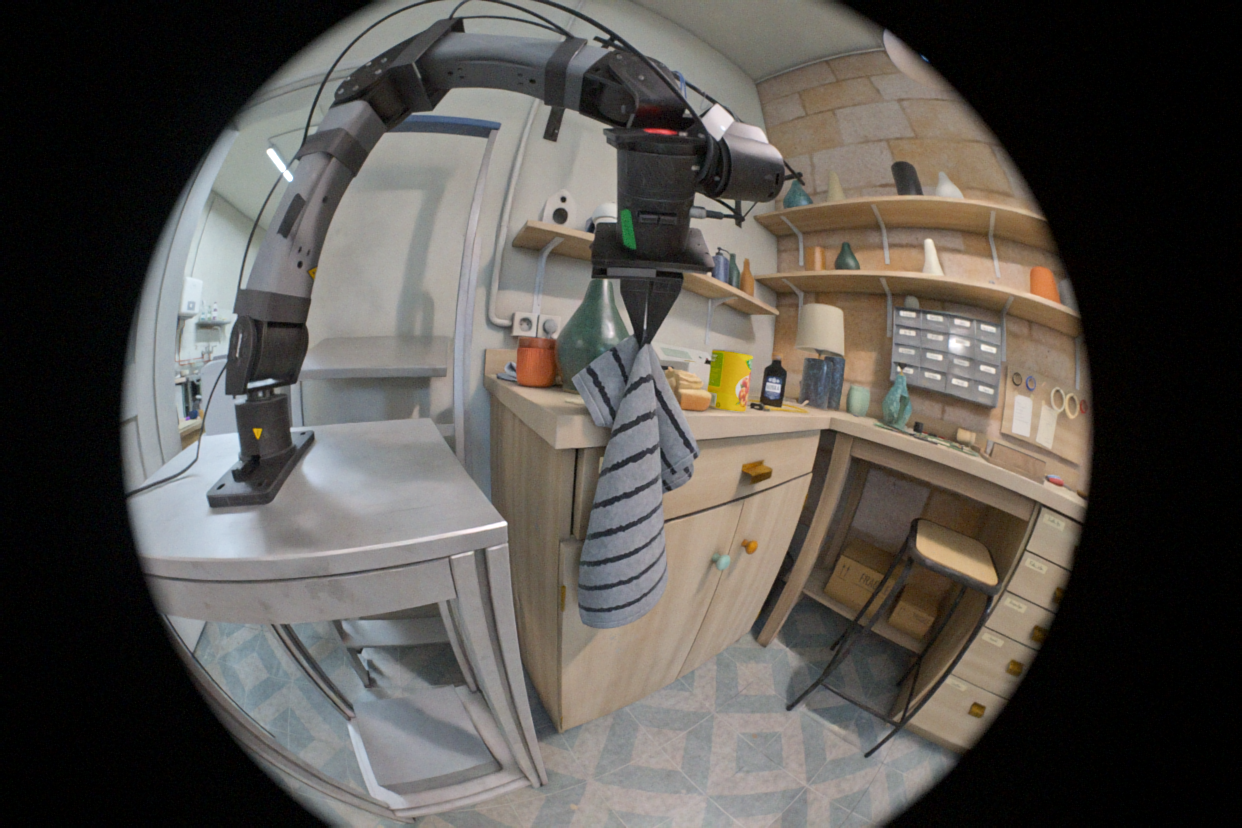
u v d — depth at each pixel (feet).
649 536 1.049
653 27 1.848
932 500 2.375
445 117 1.217
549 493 1.280
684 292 3.561
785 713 1.764
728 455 1.574
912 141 1.260
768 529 2.152
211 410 1.510
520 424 1.676
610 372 1.046
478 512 0.597
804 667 2.333
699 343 3.879
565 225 2.198
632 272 0.745
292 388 1.645
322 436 0.859
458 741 1.032
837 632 2.754
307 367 1.246
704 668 2.596
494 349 2.576
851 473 3.622
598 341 1.486
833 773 0.784
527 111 1.957
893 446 1.758
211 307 3.128
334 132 0.262
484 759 0.953
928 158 1.194
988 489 0.936
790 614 3.326
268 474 0.430
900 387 2.345
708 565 1.786
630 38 1.875
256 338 0.367
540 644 1.703
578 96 0.457
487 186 2.124
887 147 1.766
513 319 2.570
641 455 1.009
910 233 2.165
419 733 0.976
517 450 1.759
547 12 1.149
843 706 1.566
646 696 2.250
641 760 1.486
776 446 1.861
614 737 1.746
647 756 1.528
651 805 0.989
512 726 0.732
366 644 1.561
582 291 2.915
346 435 0.923
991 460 0.933
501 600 0.604
